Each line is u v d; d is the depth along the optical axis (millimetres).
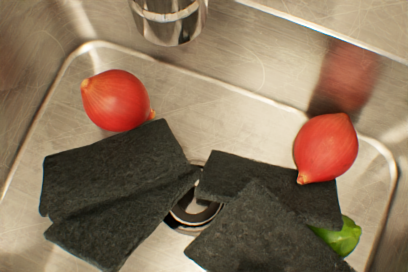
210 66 525
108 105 471
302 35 397
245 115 538
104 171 460
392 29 377
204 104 543
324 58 417
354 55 392
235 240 415
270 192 417
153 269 491
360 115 489
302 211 436
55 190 449
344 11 382
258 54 459
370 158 521
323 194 473
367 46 375
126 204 446
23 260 495
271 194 416
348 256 491
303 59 433
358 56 391
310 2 385
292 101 525
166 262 493
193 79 552
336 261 419
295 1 385
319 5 384
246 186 417
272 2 385
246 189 414
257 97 543
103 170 464
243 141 529
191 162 522
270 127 534
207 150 527
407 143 481
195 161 522
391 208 497
